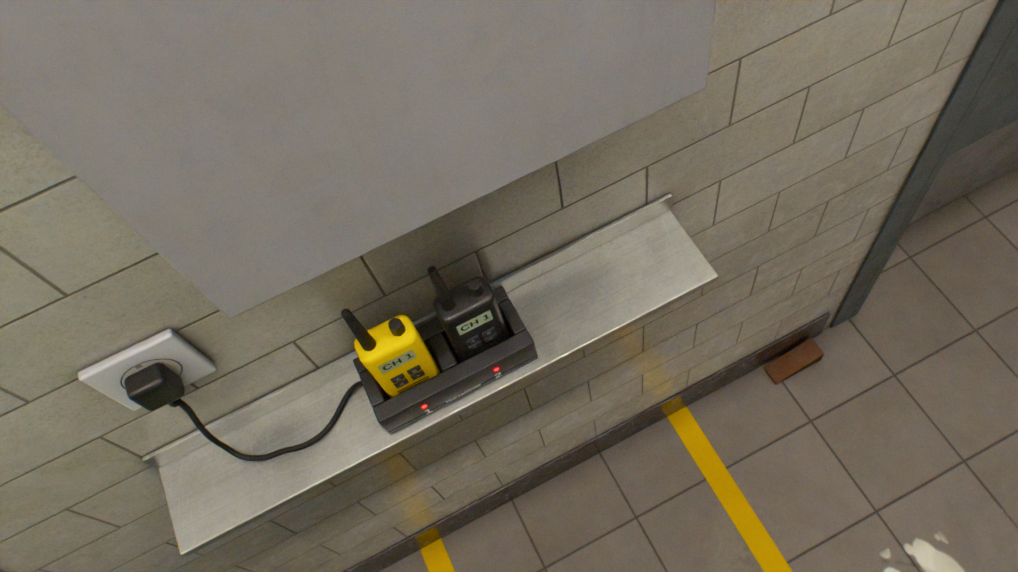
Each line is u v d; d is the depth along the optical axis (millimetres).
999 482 1476
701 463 1559
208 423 823
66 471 772
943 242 1719
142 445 798
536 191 763
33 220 520
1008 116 1502
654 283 867
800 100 858
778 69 789
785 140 915
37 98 347
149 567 1040
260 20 367
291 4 368
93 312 614
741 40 722
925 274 1689
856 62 849
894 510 1475
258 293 526
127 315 635
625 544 1505
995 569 1408
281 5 366
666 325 1213
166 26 348
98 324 627
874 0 771
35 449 720
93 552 933
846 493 1500
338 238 519
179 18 348
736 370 1575
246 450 834
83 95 356
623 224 883
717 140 844
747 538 1483
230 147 418
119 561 984
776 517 1495
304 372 830
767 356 1599
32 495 777
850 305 1583
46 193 508
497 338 807
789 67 796
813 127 921
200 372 727
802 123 901
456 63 445
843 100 903
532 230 816
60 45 333
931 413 1550
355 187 488
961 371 1582
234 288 511
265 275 515
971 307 1642
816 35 772
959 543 1435
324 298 741
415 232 725
